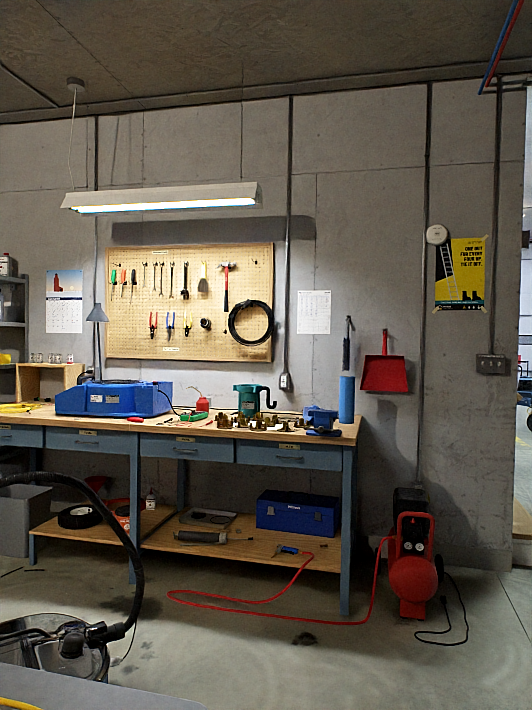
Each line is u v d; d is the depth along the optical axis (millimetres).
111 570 2781
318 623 2296
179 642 2134
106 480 3436
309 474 3101
